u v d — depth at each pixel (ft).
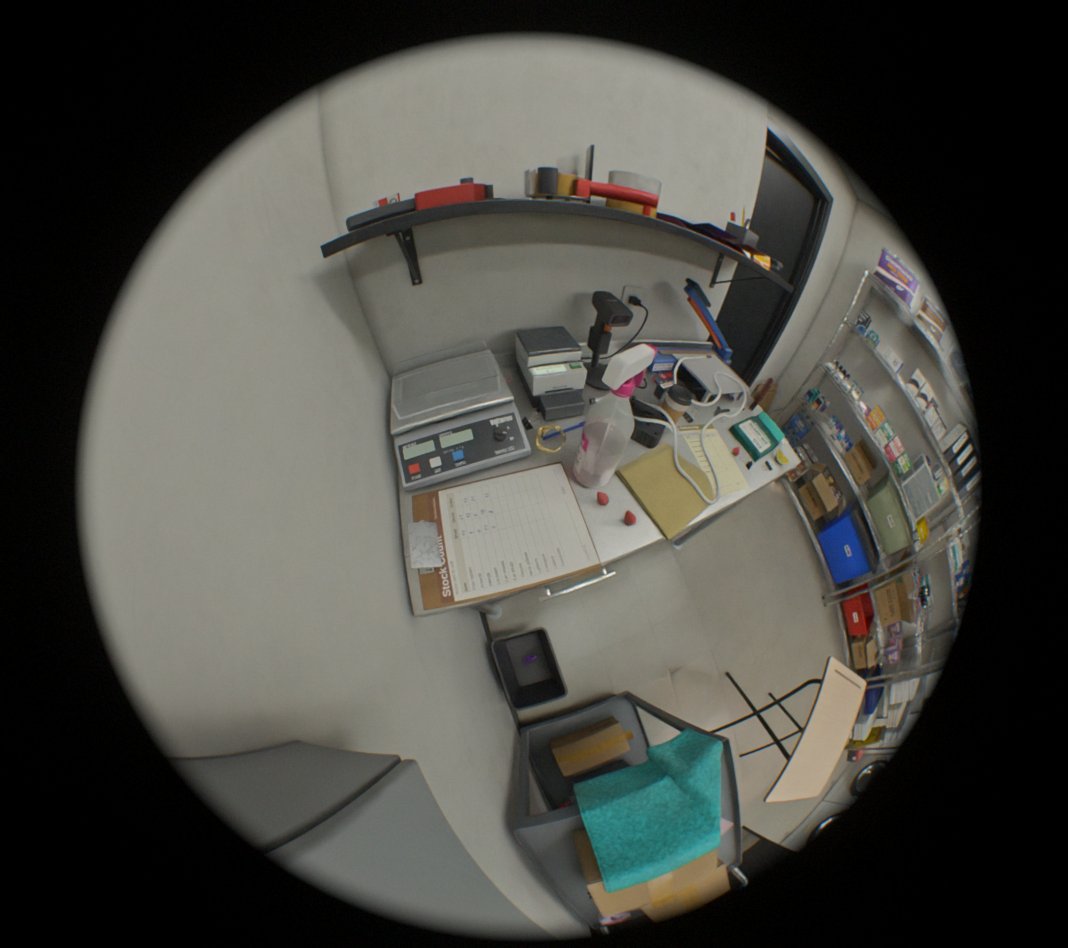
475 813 0.609
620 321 1.684
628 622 3.787
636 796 0.730
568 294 1.883
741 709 2.595
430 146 0.536
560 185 0.769
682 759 0.907
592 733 2.291
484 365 1.874
